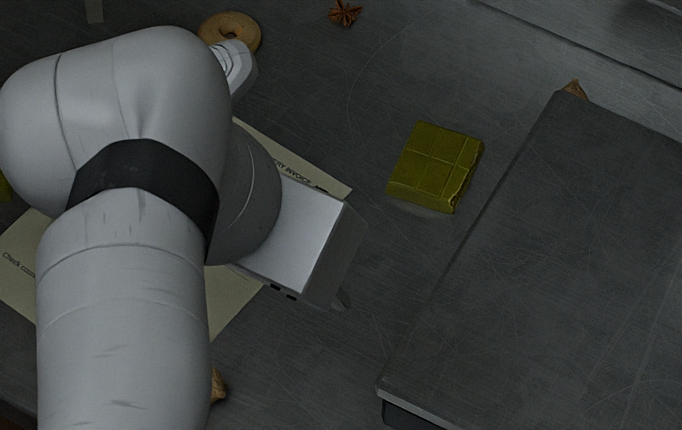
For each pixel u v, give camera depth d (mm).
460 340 1412
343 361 1497
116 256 697
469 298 1435
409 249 1564
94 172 734
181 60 752
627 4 1628
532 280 1447
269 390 1479
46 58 777
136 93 746
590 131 1537
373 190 1600
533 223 1479
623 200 1495
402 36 1706
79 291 691
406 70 1682
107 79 752
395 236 1572
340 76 1676
